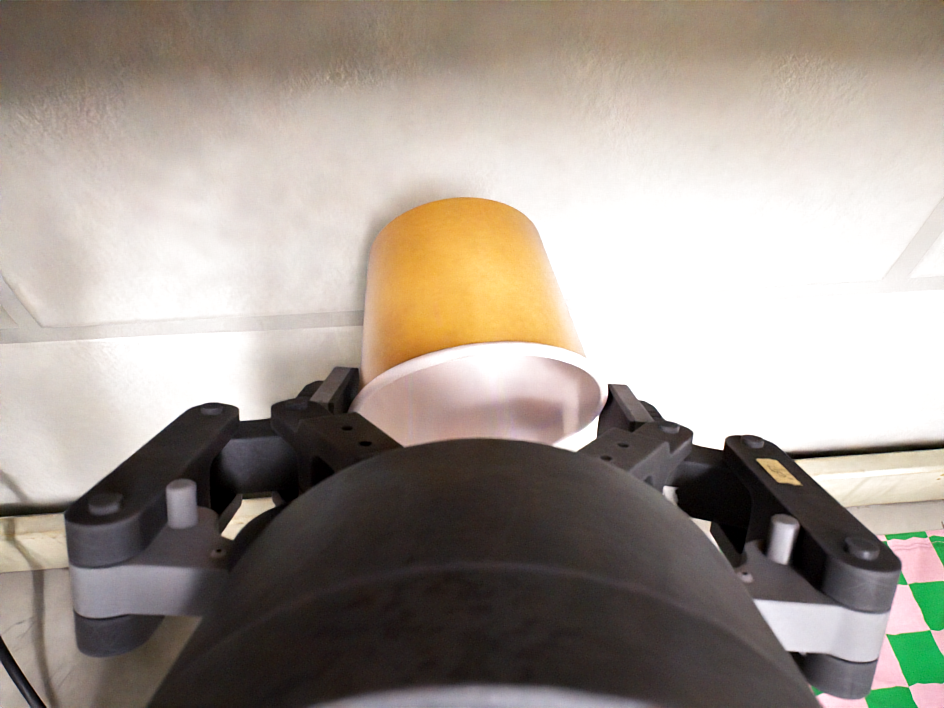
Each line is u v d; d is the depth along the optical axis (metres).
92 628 0.108
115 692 0.443
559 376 0.219
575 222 0.306
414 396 0.228
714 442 0.494
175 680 0.056
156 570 0.107
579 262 0.327
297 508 0.078
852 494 0.508
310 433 0.137
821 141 0.282
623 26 0.234
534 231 0.208
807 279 0.353
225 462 0.154
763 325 0.383
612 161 0.280
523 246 0.195
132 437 0.420
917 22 0.243
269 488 0.159
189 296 0.323
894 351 0.417
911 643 0.468
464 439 0.081
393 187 0.281
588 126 0.266
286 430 0.150
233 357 0.365
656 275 0.340
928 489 0.514
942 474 0.493
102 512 0.107
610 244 0.319
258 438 0.155
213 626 0.061
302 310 0.338
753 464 0.144
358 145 0.263
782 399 0.452
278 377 0.383
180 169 0.265
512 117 0.259
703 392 0.436
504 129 0.263
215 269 0.310
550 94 0.253
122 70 0.231
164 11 0.217
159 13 0.217
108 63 0.229
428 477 0.071
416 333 0.173
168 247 0.297
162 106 0.243
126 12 0.216
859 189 0.305
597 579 0.054
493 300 0.175
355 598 0.052
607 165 0.282
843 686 0.110
